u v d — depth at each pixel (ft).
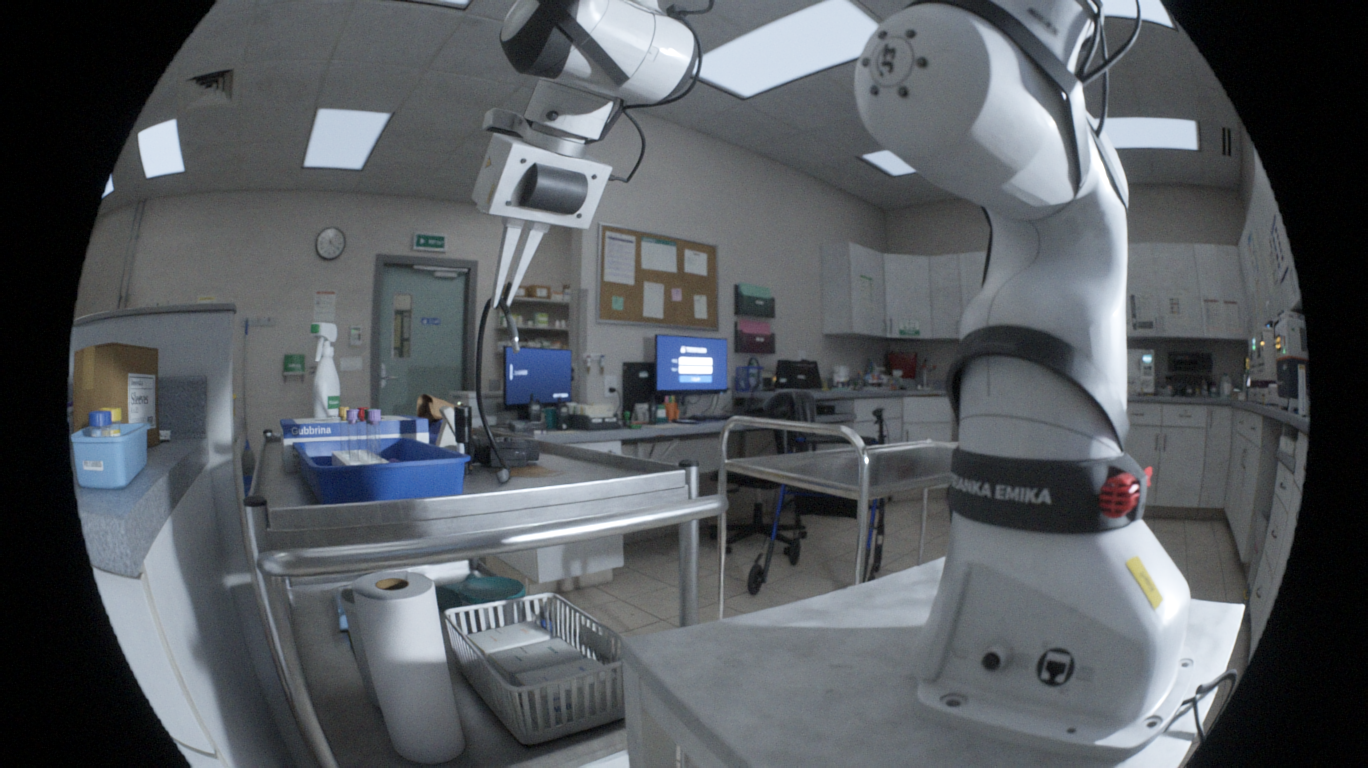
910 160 0.825
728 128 11.858
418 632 1.700
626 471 2.554
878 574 8.943
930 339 15.902
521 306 17.983
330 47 6.309
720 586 5.272
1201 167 7.778
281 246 12.485
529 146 1.685
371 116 9.497
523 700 1.903
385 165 12.346
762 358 13.566
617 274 10.753
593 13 1.210
